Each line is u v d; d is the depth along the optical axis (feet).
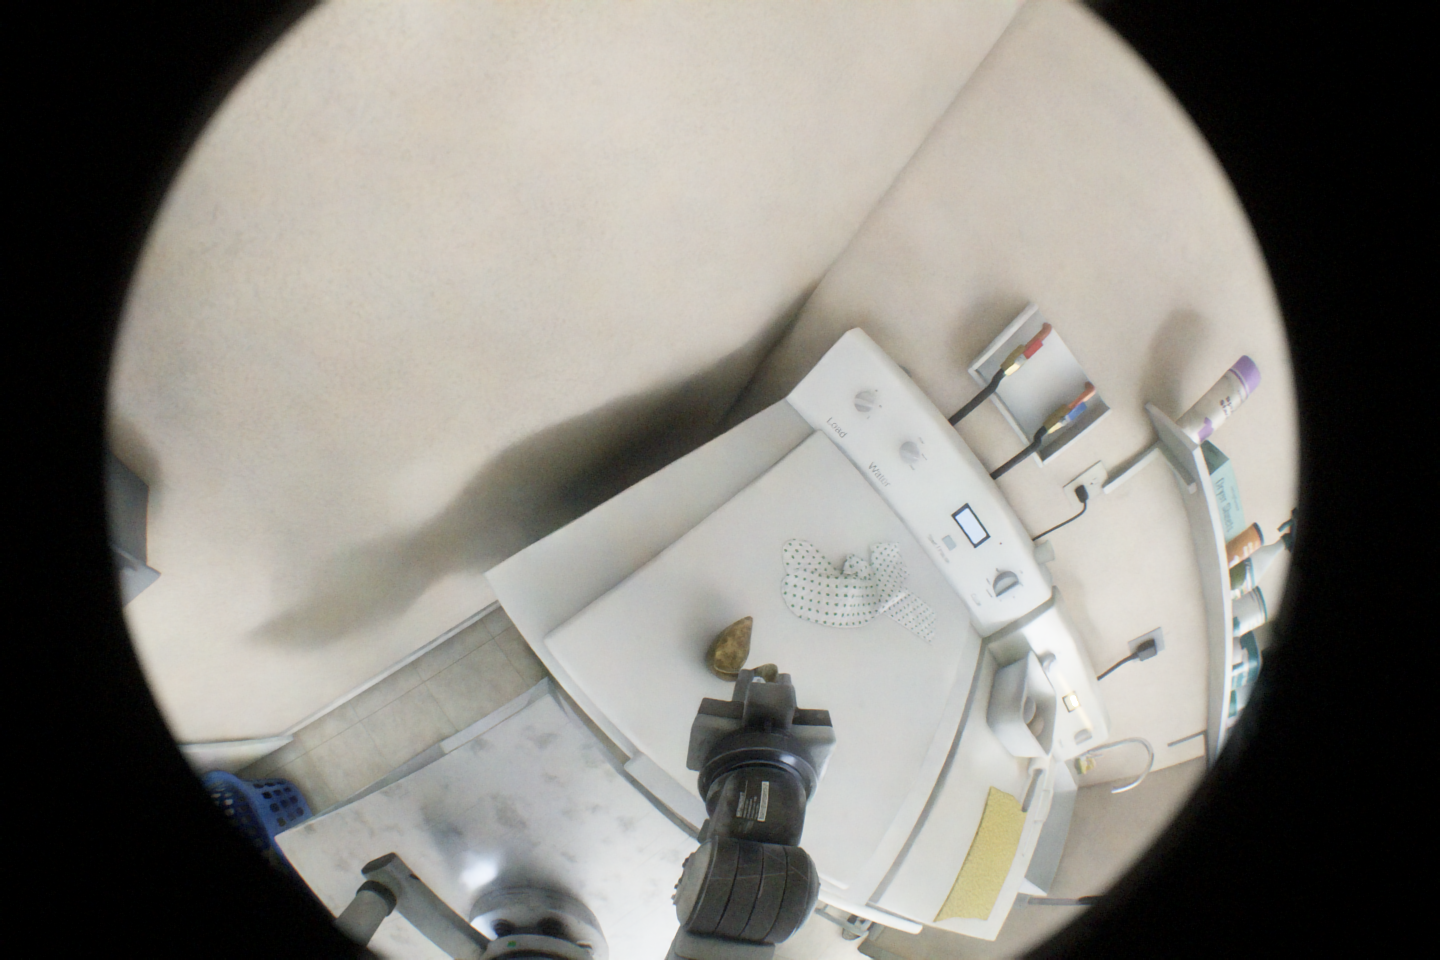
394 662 2.258
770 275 1.857
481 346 0.945
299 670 1.032
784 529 1.509
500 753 0.773
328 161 0.232
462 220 0.582
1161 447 0.946
